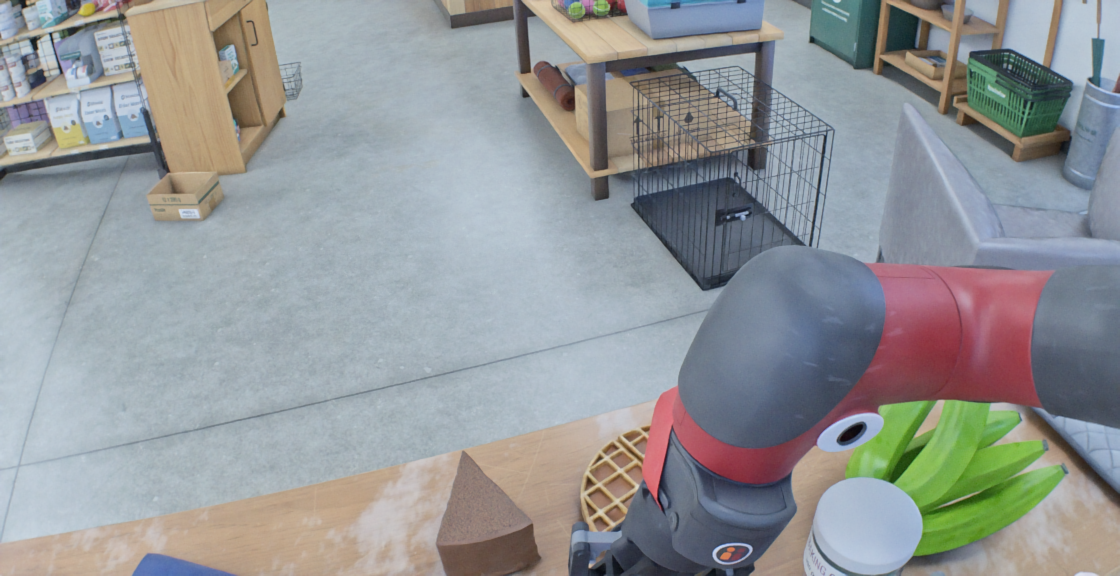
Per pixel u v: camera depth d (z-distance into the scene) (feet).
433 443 6.429
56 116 10.246
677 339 7.413
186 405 6.846
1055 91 9.654
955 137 10.903
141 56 9.632
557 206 9.557
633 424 2.575
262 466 6.224
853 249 8.539
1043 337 1.181
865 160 10.312
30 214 10.387
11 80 9.914
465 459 2.180
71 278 8.777
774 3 16.795
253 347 7.542
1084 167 9.427
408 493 2.361
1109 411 1.068
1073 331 1.117
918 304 1.308
